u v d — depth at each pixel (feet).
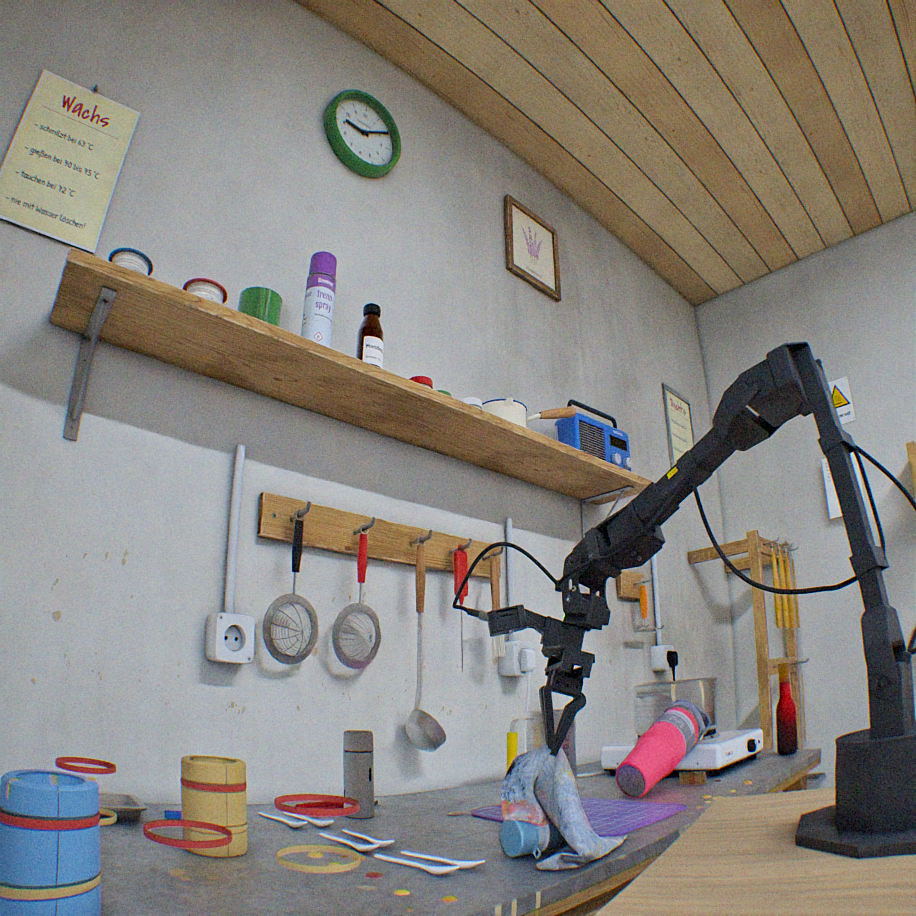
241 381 3.510
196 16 3.774
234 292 3.685
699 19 4.748
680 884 1.398
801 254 7.835
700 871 1.481
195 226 3.552
